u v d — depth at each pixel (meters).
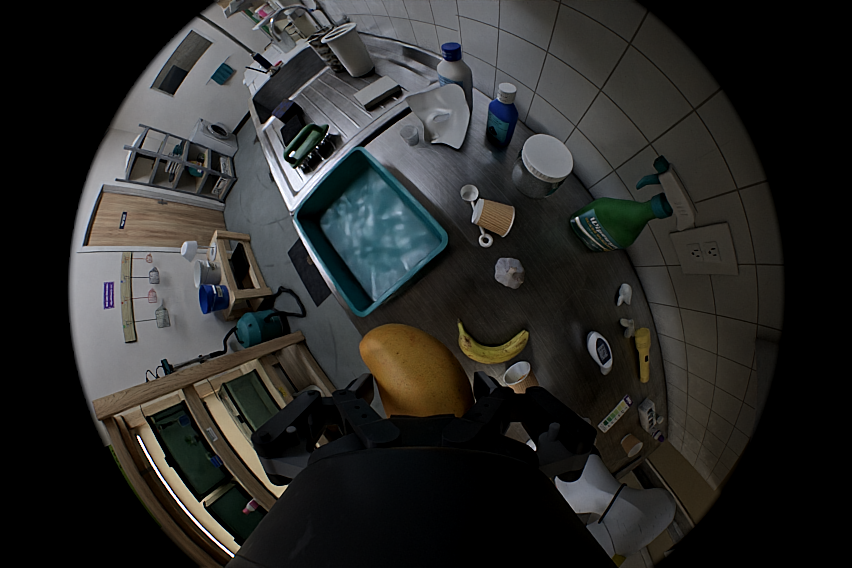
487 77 0.289
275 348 1.216
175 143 0.827
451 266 0.403
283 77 0.557
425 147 0.394
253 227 1.632
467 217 0.390
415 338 0.146
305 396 0.092
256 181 1.610
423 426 0.075
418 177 0.402
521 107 0.305
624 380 0.337
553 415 0.069
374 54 0.395
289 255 1.531
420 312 0.421
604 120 0.167
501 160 0.367
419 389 0.122
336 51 0.277
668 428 0.275
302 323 1.551
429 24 0.201
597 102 0.150
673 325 0.236
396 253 0.418
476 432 0.057
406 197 0.357
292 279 1.543
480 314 0.399
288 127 0.432
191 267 1.069
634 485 0.599
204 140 1.105
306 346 1.563
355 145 0.423
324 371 1.545
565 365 0.370
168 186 0.834
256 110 0.521
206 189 1.485
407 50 0.335
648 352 0.291
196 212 1.319
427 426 0.075
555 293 0.368
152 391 0.251
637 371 0.327
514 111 0.256
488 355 0.373
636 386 0.327
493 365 0.401
